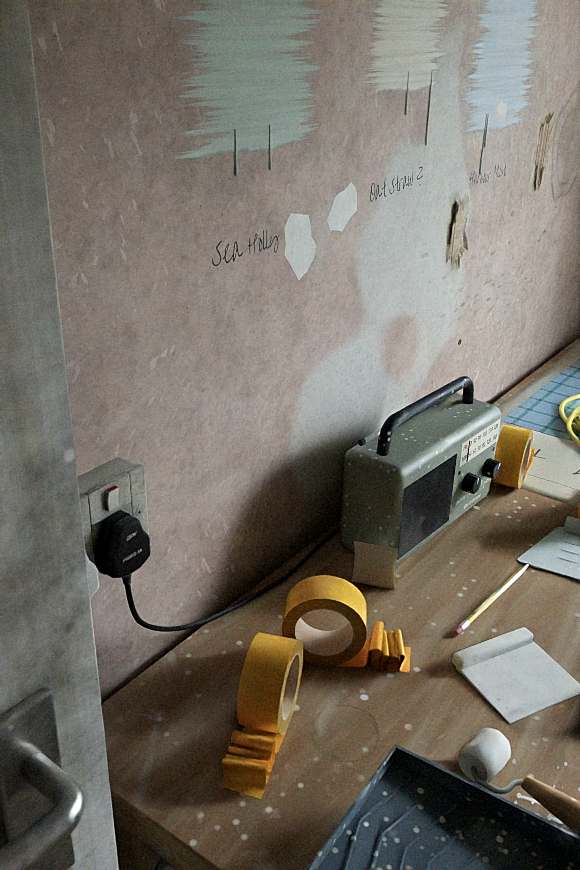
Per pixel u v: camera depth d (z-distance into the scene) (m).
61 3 0.582
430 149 1.066
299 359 0.958
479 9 1.065
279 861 0.666
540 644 0.905
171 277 0.749
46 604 0.479
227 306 0.825
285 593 0.975
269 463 0.970
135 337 0.734
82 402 0.705
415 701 0.826
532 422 1.402
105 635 0.818
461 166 1.150
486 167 1.216
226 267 0.807
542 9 1.217
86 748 0.547
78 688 0.523
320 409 1.029
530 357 1.624
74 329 0.675
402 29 0.935
